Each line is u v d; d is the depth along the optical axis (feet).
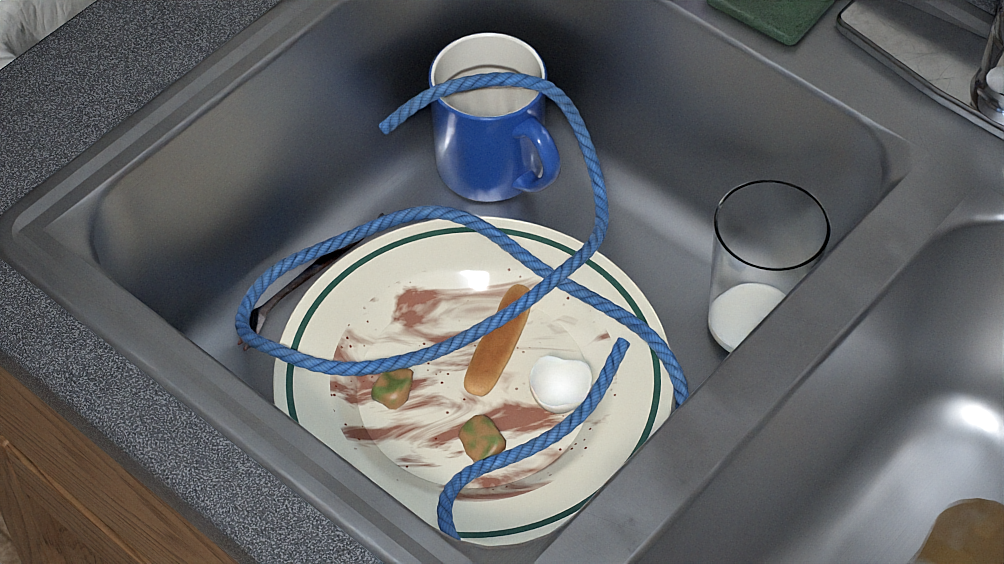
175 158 3.986
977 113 3.917
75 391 3.575
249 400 3.548
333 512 3.401
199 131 4.003
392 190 4.593
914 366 4.096
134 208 3.964
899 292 3.761
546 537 3.381
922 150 3.905
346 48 4.264
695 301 4.411
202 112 3.986
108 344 3.635
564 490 3.992
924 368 4.123
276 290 4.416
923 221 3.794
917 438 4.167
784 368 3.585
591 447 4.062
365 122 4.475
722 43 4.111
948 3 4.148
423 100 4.358
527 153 4.488
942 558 4.009
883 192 3.845
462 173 4.515
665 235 4.517
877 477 4.107
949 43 4.031
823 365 3.616
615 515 3.399
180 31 4.127
